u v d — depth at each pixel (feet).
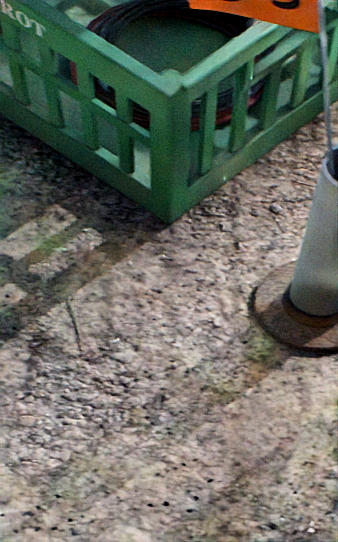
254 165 3.884
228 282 3.746
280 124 3.785
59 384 3.610
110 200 3.816
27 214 3.785
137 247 3.768
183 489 3.526
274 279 3.722
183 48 3.980
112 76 3.195
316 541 3.496
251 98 3.885
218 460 3.560
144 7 3.992
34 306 3.686
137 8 3.904
